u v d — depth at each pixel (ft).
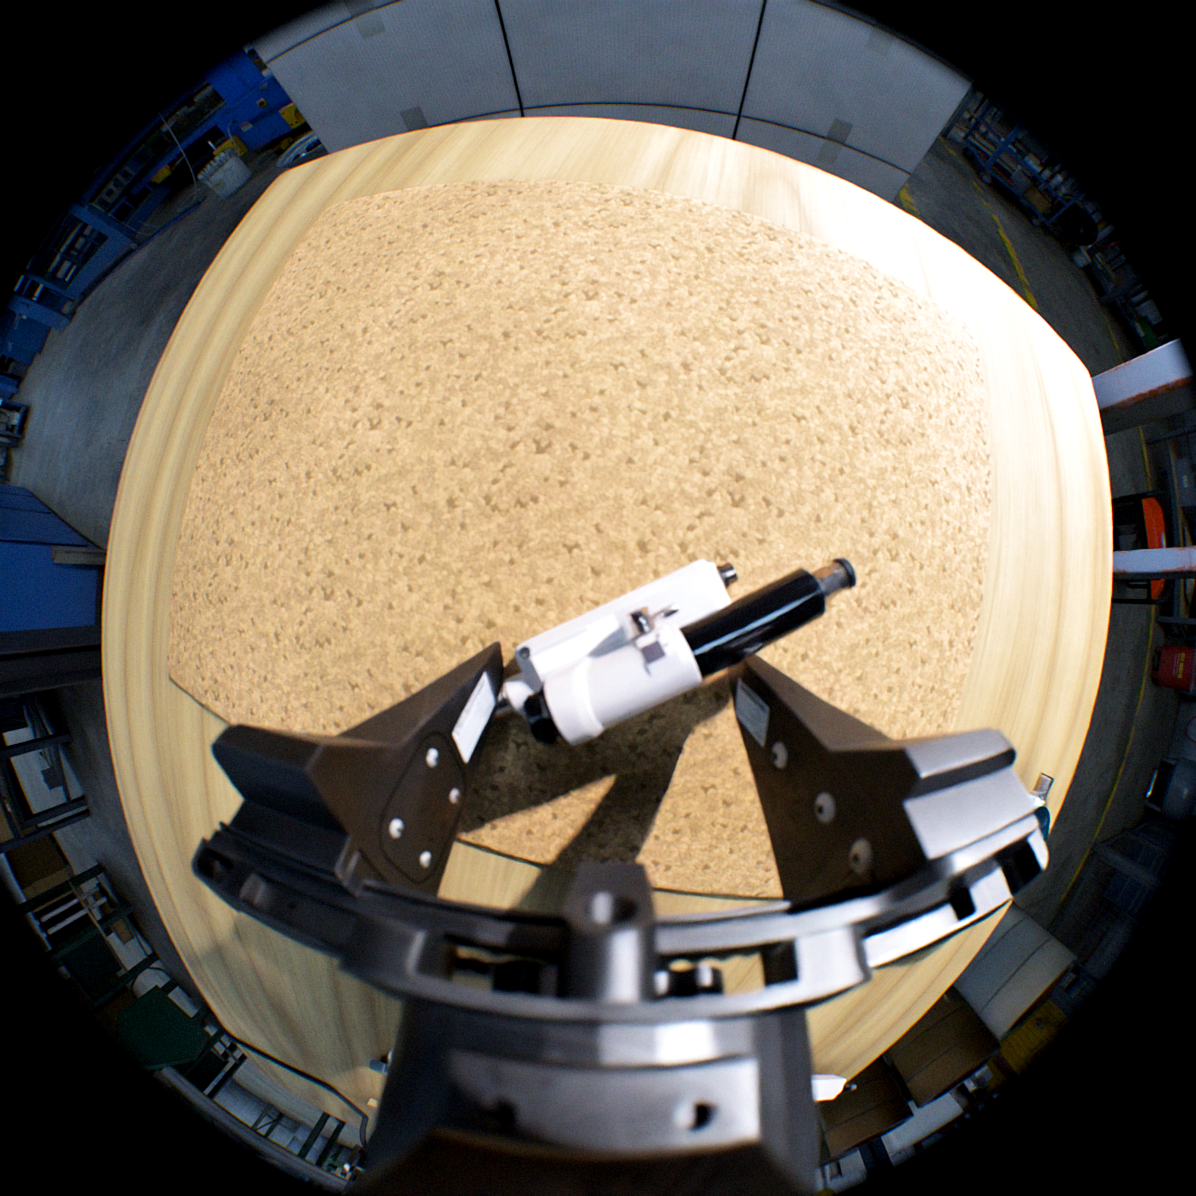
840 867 0.187
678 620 0.378
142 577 0.497
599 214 0.430
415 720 0.270
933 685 0.415
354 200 0.454
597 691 0.326
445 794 0.295
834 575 0.324
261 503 0.464
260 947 0.502
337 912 0.168
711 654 0.321
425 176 0.453
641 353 0.432
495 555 0.444
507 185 0.437
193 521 0.475
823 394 0.419
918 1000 0.414
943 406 0.405
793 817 0.255
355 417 0.453
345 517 0.455
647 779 0.438
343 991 0.488
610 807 0.441
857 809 0.183
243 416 0.466
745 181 0.421
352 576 0.455
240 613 0.469
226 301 0.481
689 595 0.377
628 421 0.434
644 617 0.348
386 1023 0.485
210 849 0.172
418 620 0.451
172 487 0.488
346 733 0.247
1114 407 0.318
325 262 0.457
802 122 1.208
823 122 1.130
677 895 0.446
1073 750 0.391
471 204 0.441
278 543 0.462
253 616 0.467
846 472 0.419
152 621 0.495
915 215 2.833
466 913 0.176
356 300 0.453
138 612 0.500
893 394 0.412
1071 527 0.391
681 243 0.425
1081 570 0.390
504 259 0.439
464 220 0.442
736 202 0.424
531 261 0.437
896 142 0.993
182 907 0.525
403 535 0.450
